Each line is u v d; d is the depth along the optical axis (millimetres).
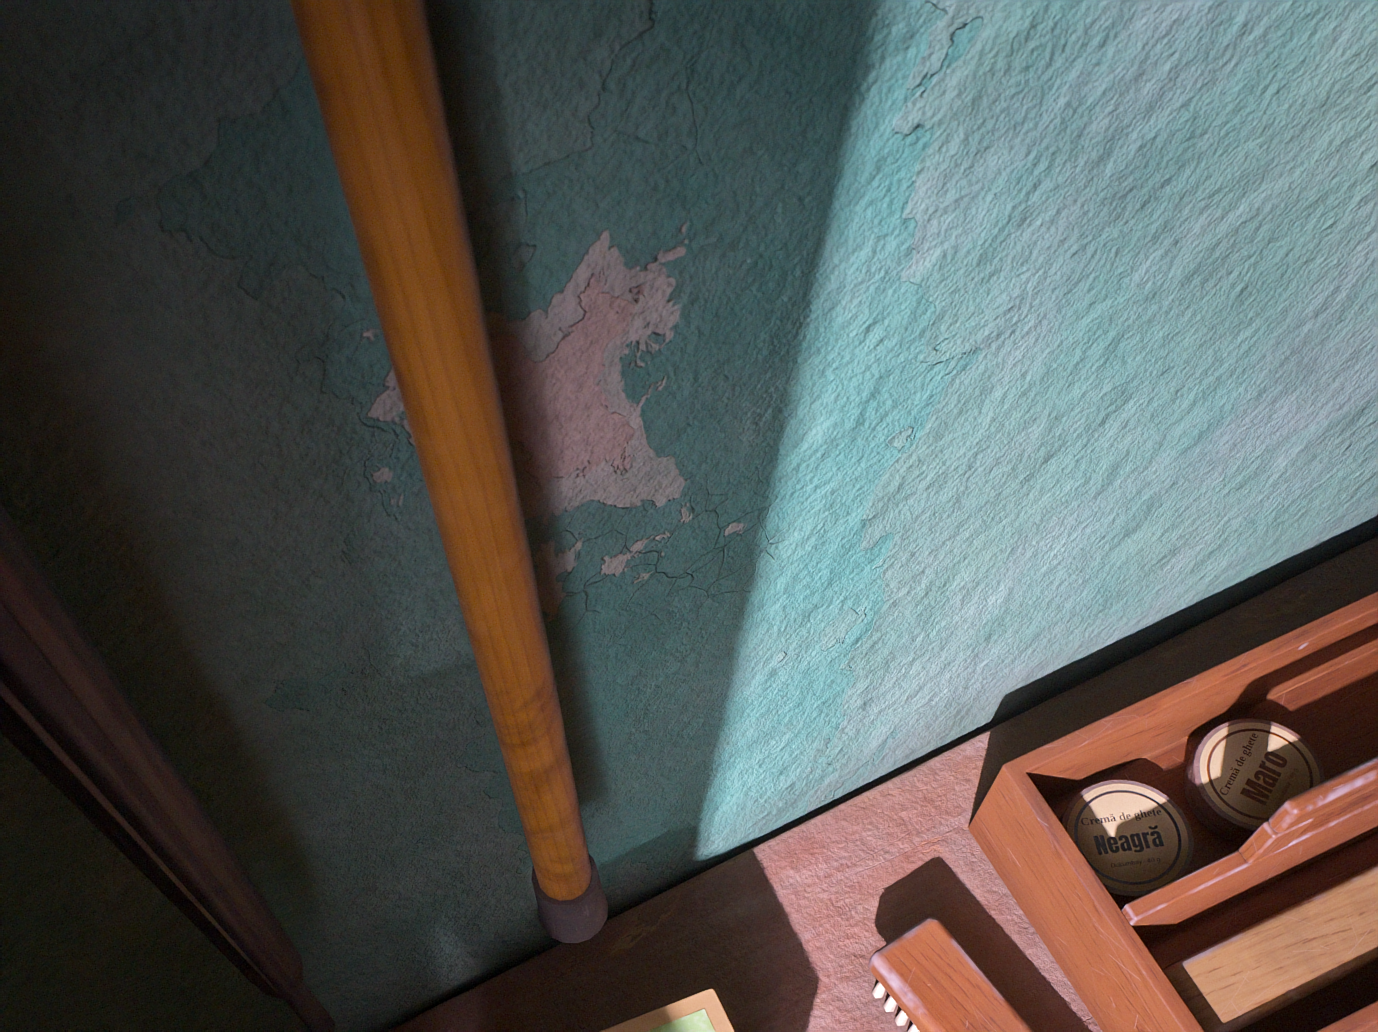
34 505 400
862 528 624
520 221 398
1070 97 461
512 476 390
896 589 687
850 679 746
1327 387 725
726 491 553
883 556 654
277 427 419
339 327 399
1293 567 922
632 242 424
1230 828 834
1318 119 533
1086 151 486
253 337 388
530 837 589
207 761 538
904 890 849
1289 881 839
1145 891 817
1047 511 693
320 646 513
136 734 401
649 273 438
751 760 771
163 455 407
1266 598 910
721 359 487
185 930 635
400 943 752
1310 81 512
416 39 269
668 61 378
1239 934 789
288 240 368
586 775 694
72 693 367
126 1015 674
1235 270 593
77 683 366
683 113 394
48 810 517
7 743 477
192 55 318
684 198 420
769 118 410
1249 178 543
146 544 432
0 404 368
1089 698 888
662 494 535
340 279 386
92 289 354
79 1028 663
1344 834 811
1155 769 863
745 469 546
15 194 325
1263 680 844
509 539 405
